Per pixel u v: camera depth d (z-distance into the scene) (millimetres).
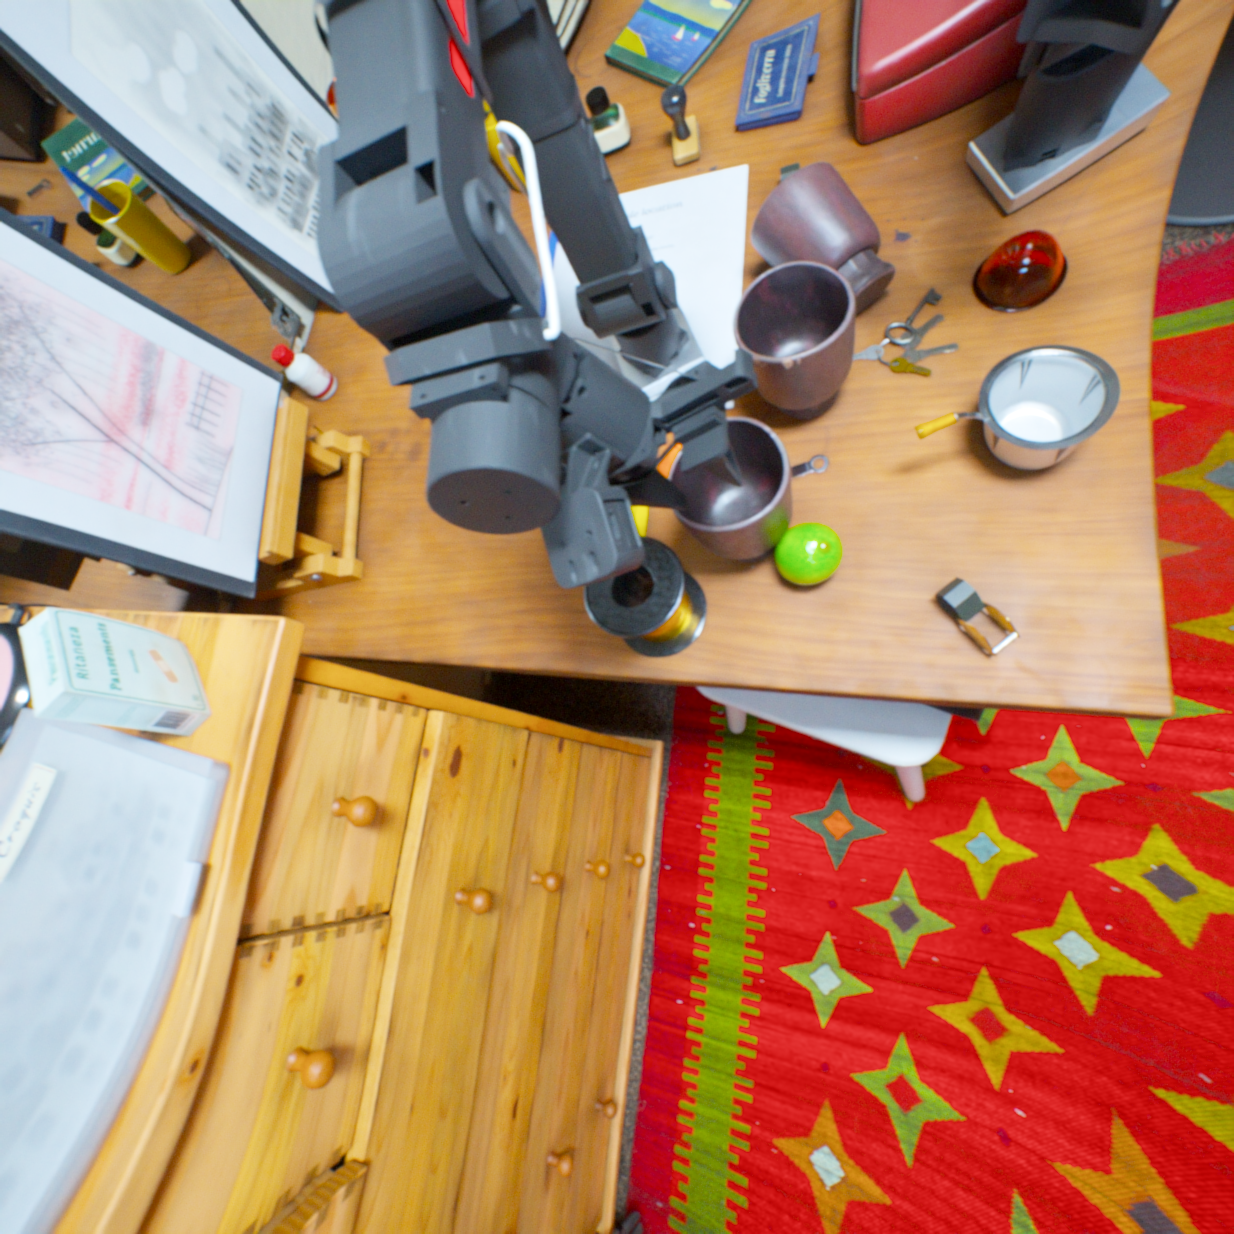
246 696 441
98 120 711
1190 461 1113
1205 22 580
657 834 1298
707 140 758
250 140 826
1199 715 1018
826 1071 1078
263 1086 452
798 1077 1091
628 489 437
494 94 414
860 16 654
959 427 559
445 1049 632
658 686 1378
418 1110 595
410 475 797
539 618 672
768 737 1262
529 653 665
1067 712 489
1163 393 1153
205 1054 400
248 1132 446
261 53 850
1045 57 504
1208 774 999
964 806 1105
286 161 863
